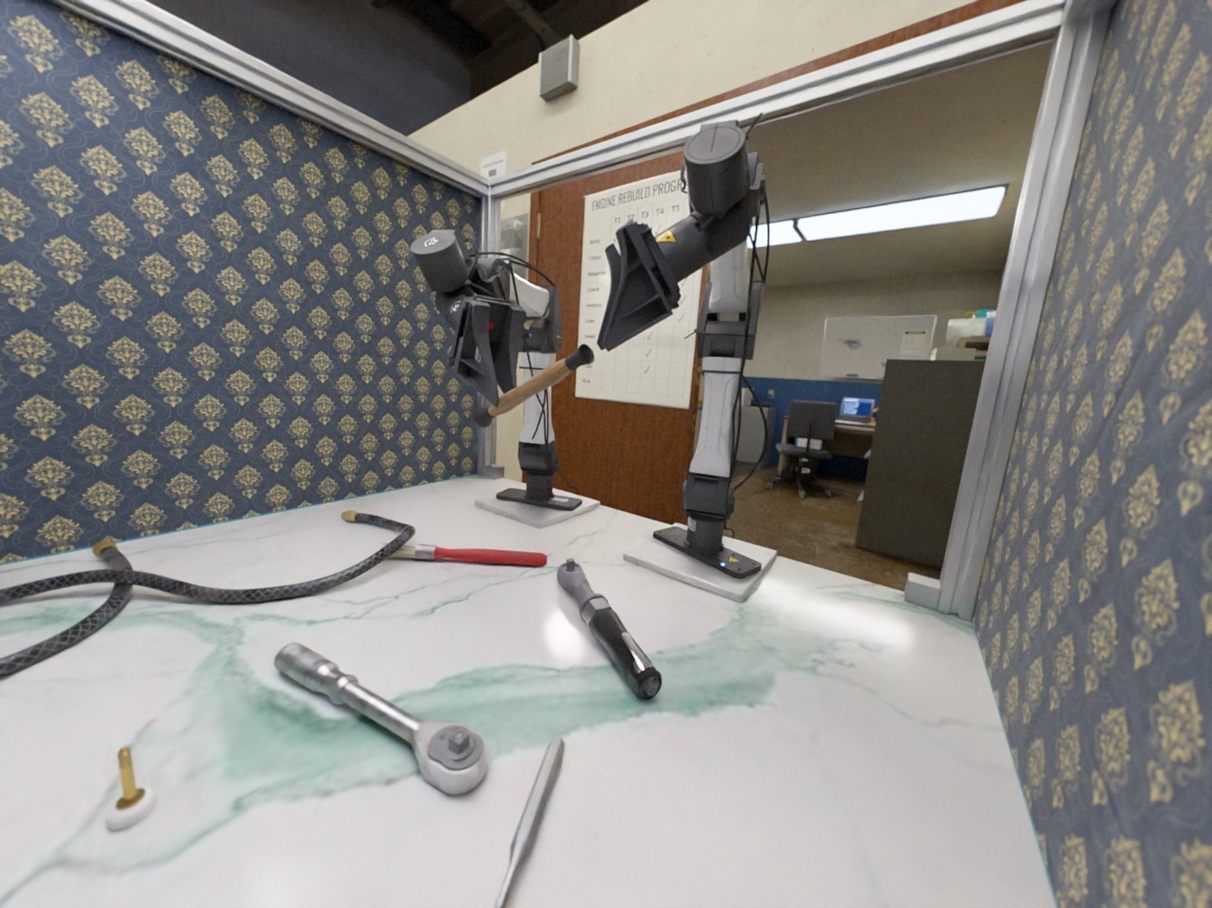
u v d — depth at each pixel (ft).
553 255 6.693
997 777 1.162
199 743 1.114
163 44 2.023
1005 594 1.547
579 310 6.478
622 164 2.895
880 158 7.673
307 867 0.859
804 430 13.330
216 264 2.354
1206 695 0.598
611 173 5.891
